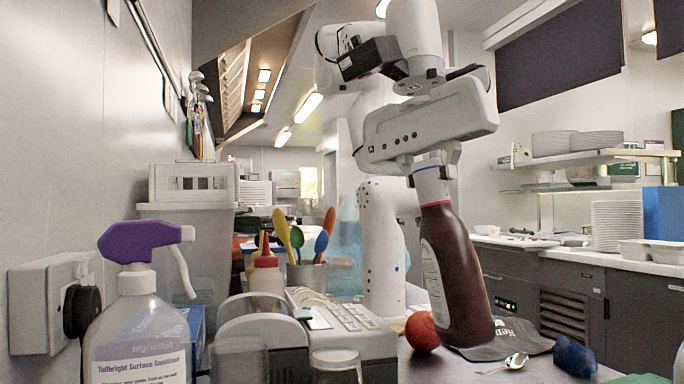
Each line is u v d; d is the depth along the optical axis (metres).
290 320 0.552
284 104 5.873
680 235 2.104
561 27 2.661
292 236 1.145
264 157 10.007
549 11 2.722
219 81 3.170
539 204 3.416
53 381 0.493
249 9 2.476
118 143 0.820
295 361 0.547
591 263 2.039
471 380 0.651
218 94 3.543
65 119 0.549
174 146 1.665
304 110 5.931
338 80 1.009
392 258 0.958
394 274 0.959
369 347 0.570
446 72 0.610
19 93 0.423
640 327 1.787
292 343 0.546
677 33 1.933
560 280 2.260
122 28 0.845
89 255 0.509
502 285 2.765
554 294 2.346
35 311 0.396
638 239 1.957
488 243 2.666
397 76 0.588
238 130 6.153
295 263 1.056
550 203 3.561
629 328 1.841
